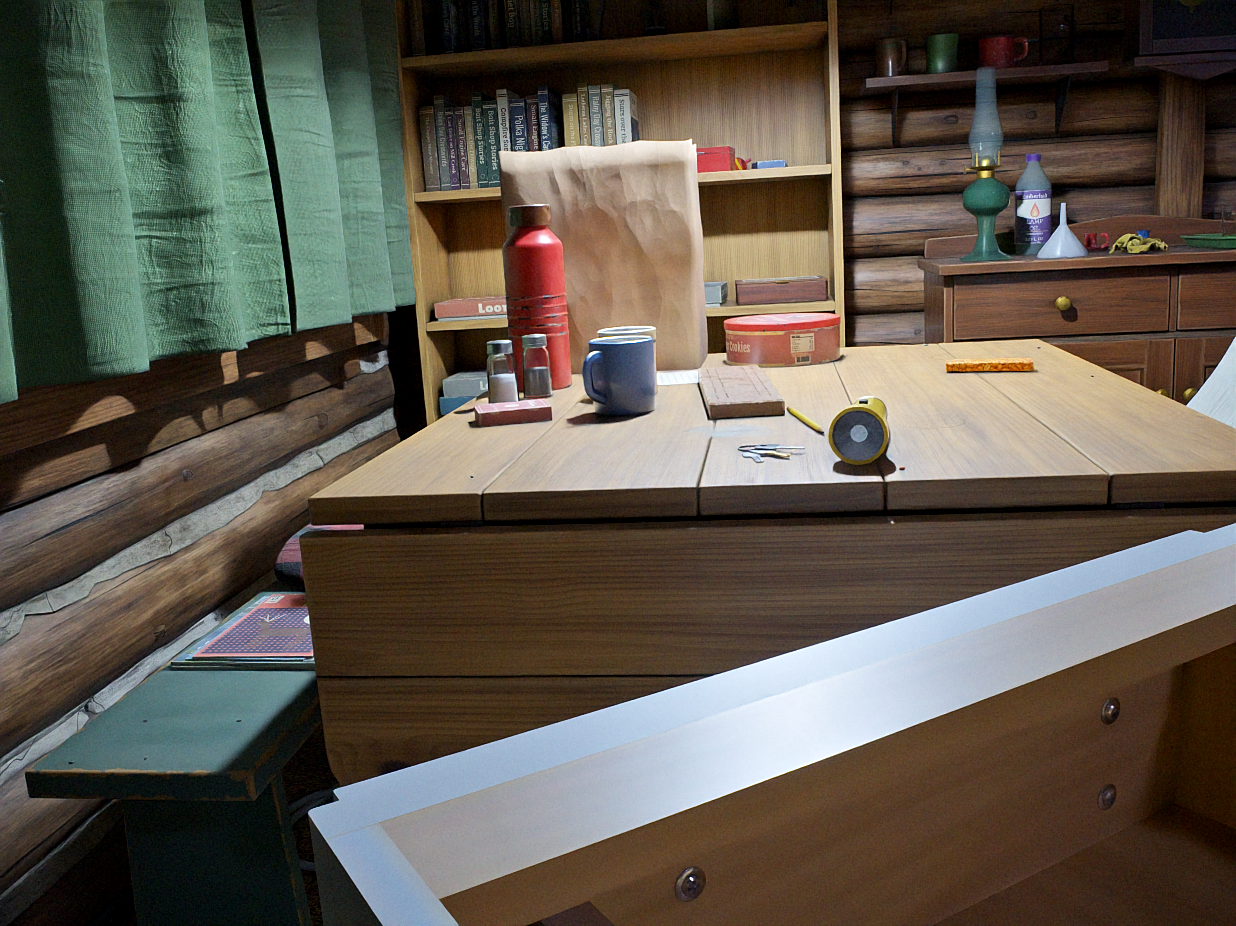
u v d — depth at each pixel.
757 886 0.392
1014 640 0.411
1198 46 2.553
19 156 1.361
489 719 1.052
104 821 1.702
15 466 1.508
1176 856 0.478
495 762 0.341
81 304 1.398
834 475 1.016
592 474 1.084
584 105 2.745
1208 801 0.505
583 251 1.805
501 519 1.039
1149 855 0.480
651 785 0.321
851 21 2.816
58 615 1.609
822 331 1.780
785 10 2.805
